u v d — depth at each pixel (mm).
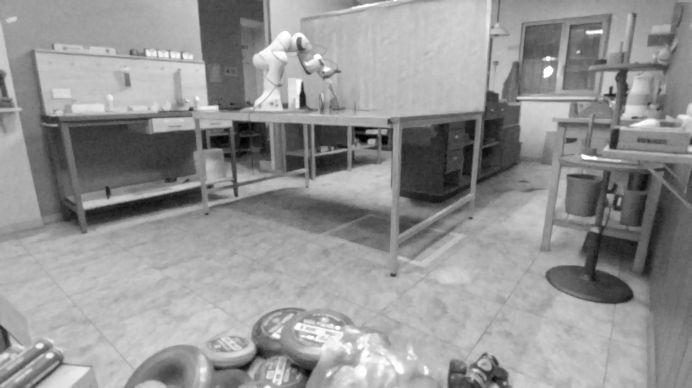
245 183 3373
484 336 1489
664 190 2021
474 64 2750
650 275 1903
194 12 3535
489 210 3200
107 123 2668
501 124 4569
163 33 3341
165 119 2975
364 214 3101
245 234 2644
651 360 1245
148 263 2169
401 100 3191
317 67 3031
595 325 1550
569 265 2076
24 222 2692
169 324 1573
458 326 1558
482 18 2642
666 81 3582
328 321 1362
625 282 1915
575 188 2236
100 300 1759
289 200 3542
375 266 2130
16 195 2637
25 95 2640
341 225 2828
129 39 3128
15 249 2365
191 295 1812
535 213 3110
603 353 1375
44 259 2216
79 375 944
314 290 1862
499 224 2838
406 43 3044
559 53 5239
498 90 5836
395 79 3177
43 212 2838
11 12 2503
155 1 3241
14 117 2560
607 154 947
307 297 1796
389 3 3030
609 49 4831
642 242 1985
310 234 2642
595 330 1516
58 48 2700
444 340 1467
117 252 2326
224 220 2955
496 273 2034
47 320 1590
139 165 3362
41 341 1001
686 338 878
